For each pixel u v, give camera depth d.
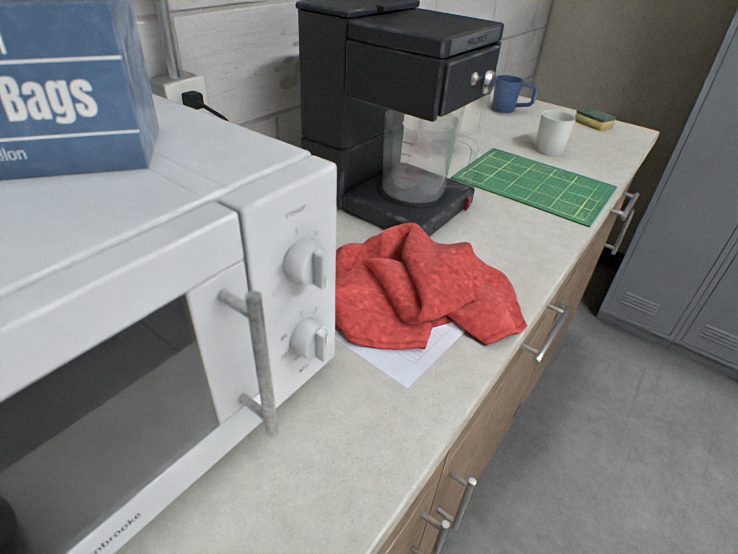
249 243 0.360
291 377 0.499
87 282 0.267
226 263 0.349
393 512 0.433
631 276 1.818
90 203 0.335
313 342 0.461
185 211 0.337
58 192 0.346
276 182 0.376
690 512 1.336
